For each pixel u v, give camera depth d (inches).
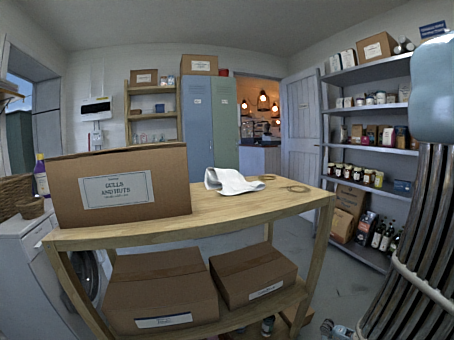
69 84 57.89
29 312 14.47
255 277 23.04
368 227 49.32
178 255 26.04
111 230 12.87
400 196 33.87
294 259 57.57
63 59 51.10
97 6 34.36
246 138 169.96
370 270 42.73
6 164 26.35
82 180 12.33
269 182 26.82
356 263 48.07
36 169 26.83
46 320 15.76
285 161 100.69
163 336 16.22
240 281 22.47
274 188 23.57
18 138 50.43
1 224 14.71
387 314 13.60
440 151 9.75
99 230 12.67
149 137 75.97
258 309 20.75
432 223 10.91
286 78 88.03
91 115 62.19
